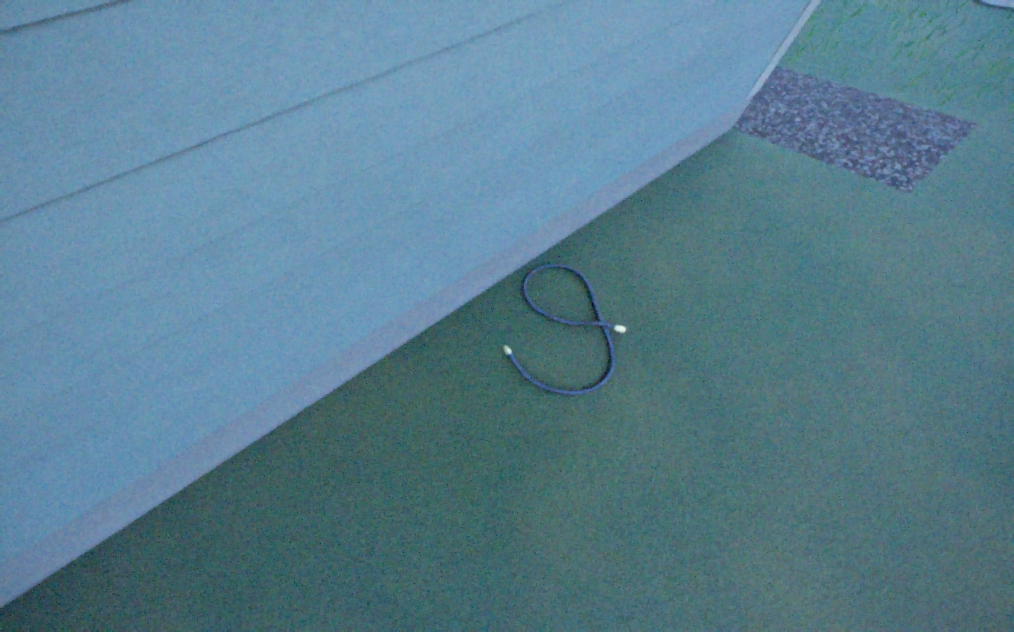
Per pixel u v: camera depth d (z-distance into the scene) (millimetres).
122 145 306
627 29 604
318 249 537
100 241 350
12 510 545
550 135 699
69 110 272
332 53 354
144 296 422
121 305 413
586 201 1064
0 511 532
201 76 305
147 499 765
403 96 438
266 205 431
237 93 330
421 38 397
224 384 639
